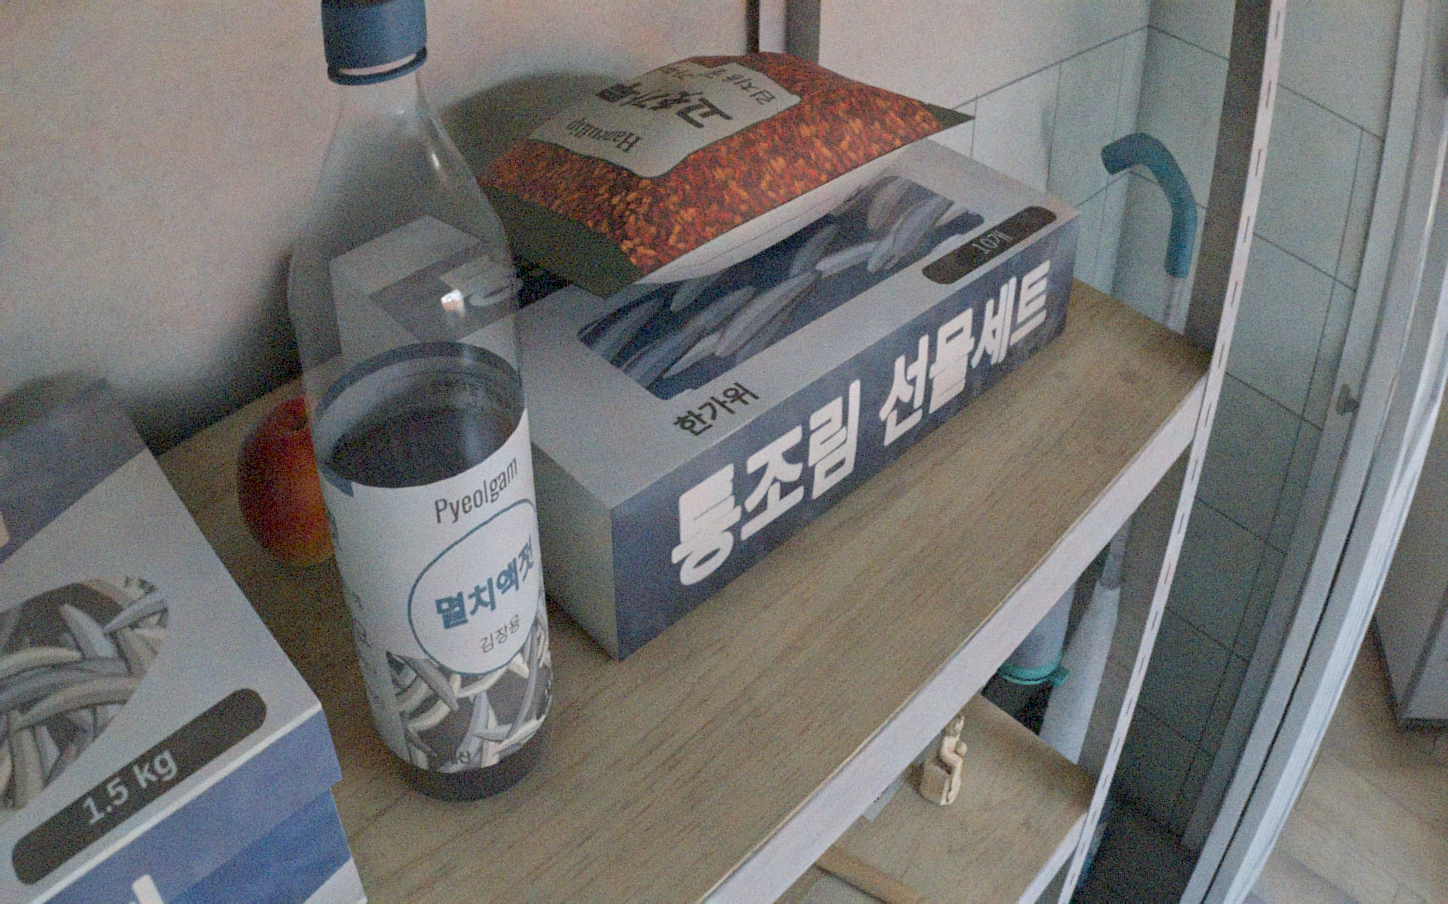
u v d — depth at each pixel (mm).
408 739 419
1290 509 1528
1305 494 1491
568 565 503
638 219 512
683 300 577
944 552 555
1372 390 994
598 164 545
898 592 534
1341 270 1335
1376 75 1184
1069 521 572
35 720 326
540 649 431
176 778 317
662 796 446
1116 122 1462
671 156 534
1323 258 1353
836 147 570
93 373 569
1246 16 593
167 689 344
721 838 431
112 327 569
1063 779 918
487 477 370
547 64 741
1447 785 1909
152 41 524
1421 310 917
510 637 408
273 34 582
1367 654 2226
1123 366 683
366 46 304
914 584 538
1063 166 1380
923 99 1089
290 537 509
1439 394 1241
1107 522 610
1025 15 1178
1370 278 1294
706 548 512
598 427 496
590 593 495
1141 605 823
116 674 347
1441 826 1832
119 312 570
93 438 448
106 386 479
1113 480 598
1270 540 1574
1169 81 1447
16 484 423
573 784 450
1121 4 1353
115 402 469
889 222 646
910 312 571
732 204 530
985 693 1884
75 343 553
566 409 506
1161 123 1484
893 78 1039
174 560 391
